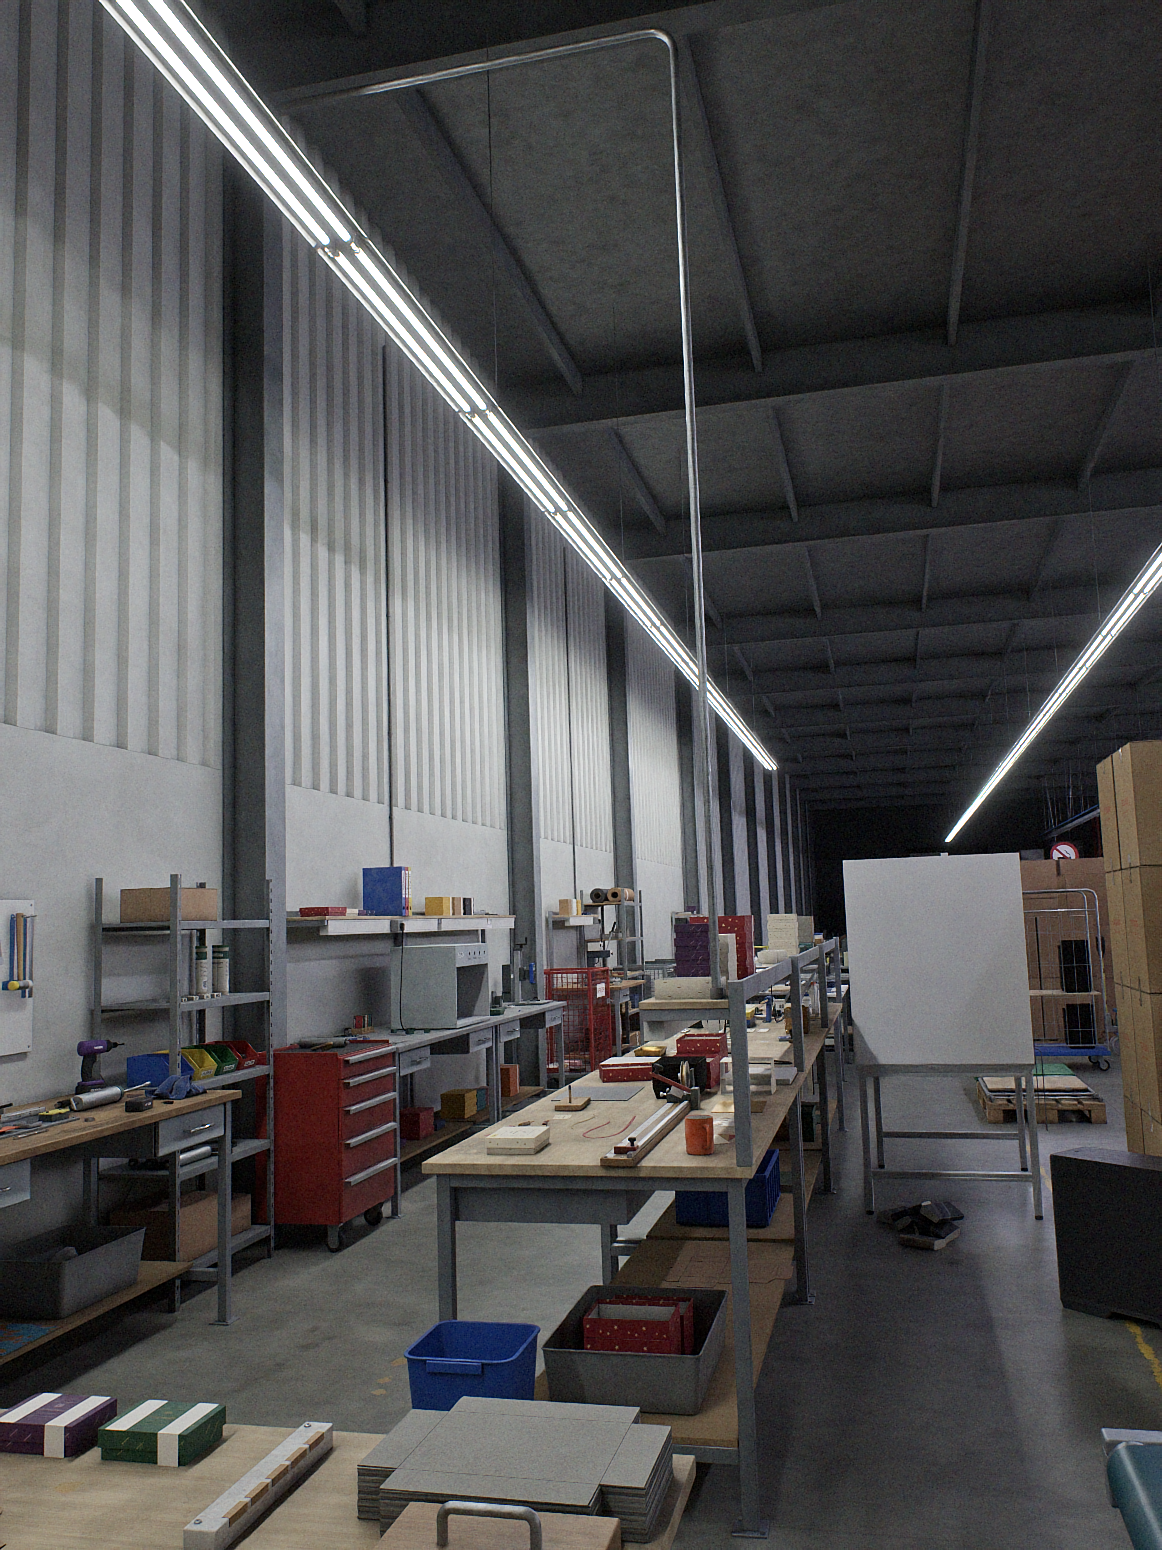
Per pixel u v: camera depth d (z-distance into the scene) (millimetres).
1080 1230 4717
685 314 3508
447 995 7782
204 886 6187
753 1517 3104
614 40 3656
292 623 7503
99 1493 1536
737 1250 3181
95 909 5370
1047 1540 3018
